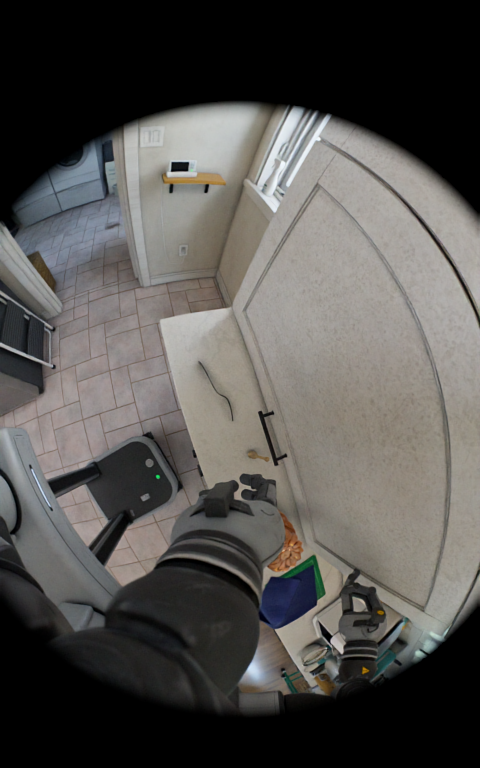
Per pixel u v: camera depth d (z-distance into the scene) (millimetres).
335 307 233
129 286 1319
